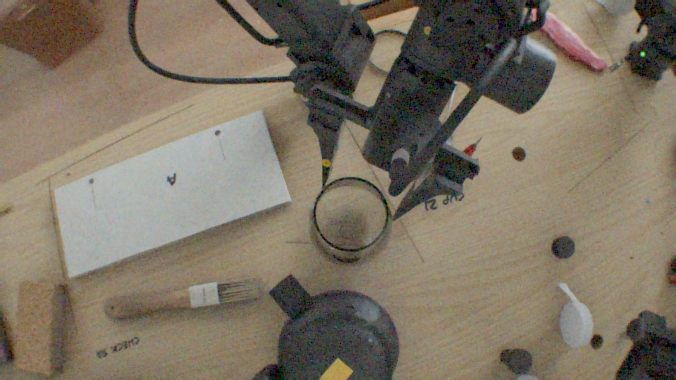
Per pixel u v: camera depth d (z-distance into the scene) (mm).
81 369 437
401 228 476
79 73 1475
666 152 499
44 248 469
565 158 496
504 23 232
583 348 444
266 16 337
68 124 1426
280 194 467
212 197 466
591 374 436
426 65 302
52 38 1337
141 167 474
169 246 471
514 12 222
